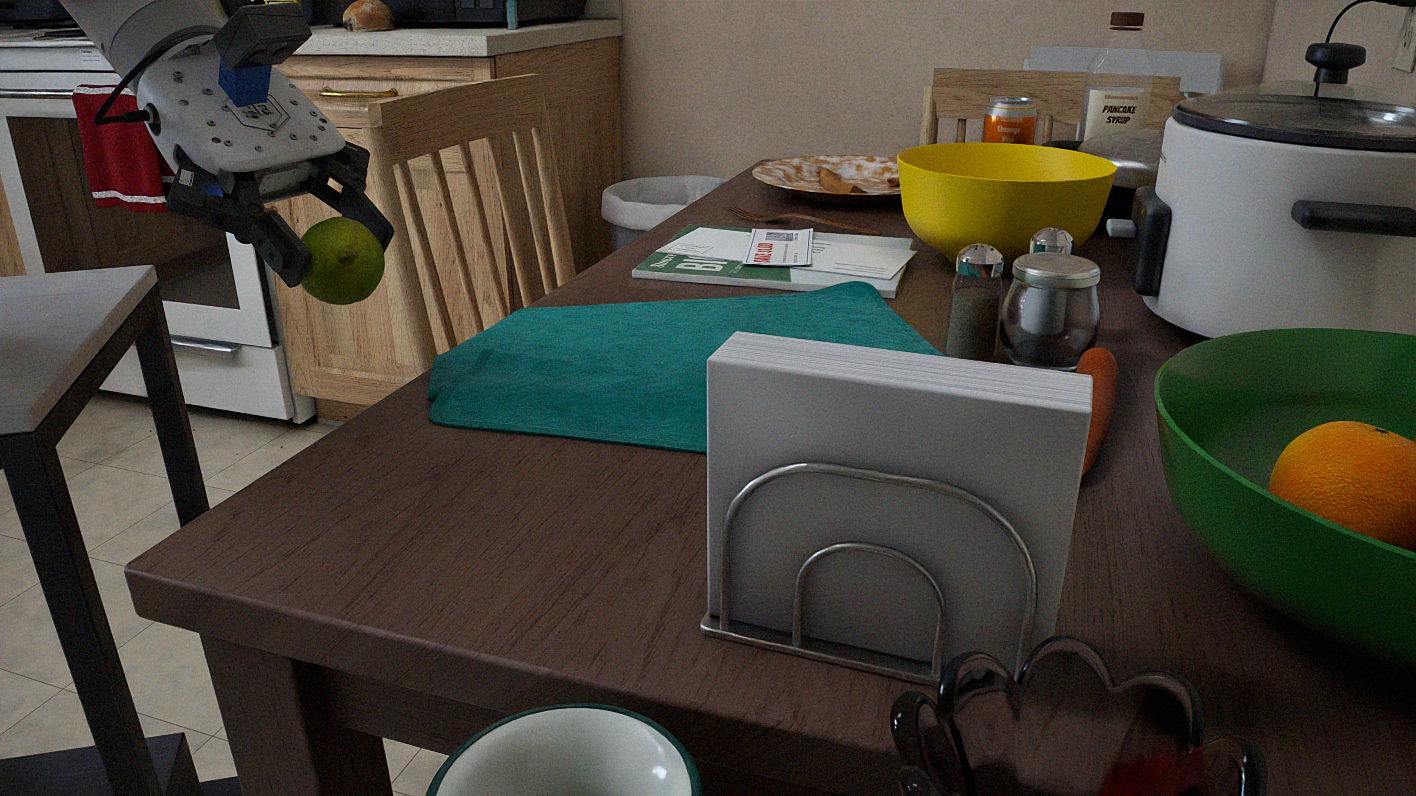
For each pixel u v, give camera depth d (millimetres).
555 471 582
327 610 455
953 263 988
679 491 560
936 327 812
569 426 633
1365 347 551
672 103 2396
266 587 472
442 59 1875
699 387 663
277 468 585
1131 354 755
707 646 432
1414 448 438
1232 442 544
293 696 511
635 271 939
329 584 474
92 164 2111
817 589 419
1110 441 616
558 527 524
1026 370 384
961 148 1055
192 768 991
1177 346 771
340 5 2083
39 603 1719
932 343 778
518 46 1914
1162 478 571
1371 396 553
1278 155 671
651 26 2340
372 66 1928
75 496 2078
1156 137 1075
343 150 692
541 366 702
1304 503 447
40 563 606
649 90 2402
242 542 509
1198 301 743
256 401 2336
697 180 2321
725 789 464
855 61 2223
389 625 445
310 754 528
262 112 637
